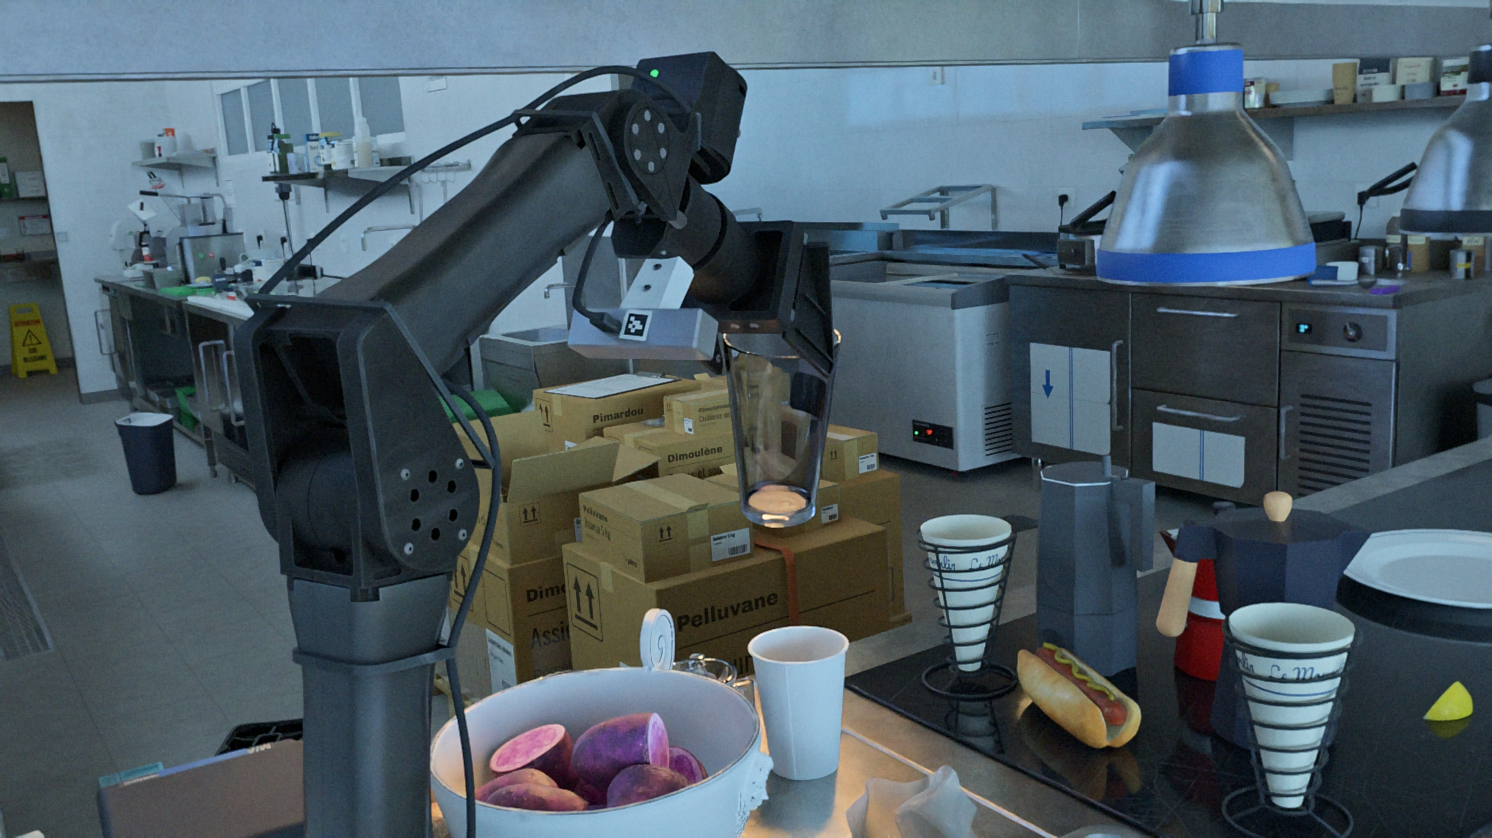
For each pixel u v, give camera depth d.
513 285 0.663
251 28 0.897
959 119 6.270
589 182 0.703
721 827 0.843
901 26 1.212
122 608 4.570
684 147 0.762
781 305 0.853
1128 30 1.383
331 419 0.625
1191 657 1.259
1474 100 1.348
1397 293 3.919
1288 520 1.090
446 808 0.835
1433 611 1.392
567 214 0.694
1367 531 1.078
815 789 1.096
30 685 3.901
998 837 1.003
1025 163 5.967
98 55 0.847
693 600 2.648
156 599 4.647
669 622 1.039
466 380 5.280
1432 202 1.348
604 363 4.058
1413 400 4.024
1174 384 4.619
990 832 1.011
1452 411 4.163
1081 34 1.345
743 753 0.854
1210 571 1.230
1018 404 5.272
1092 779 1.074
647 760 0.872
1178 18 1.425
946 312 5.422
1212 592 1.235
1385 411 3.989
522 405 4.196
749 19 1.119
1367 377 4.020
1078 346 4.960
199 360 6.150
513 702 0.983
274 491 0.614
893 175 6.728
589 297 4.240
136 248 8.228
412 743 0.621
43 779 3.267
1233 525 1.096
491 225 0.650
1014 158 6.017
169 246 7.020
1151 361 4.687
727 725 0.961
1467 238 4.239
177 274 6.992
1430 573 1.491
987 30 1.272
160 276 6.946
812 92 7.171
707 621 2.675
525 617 2.989
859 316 5.903
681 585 2.627
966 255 6.159
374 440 0.570
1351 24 1.603
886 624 2.955
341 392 0.629
